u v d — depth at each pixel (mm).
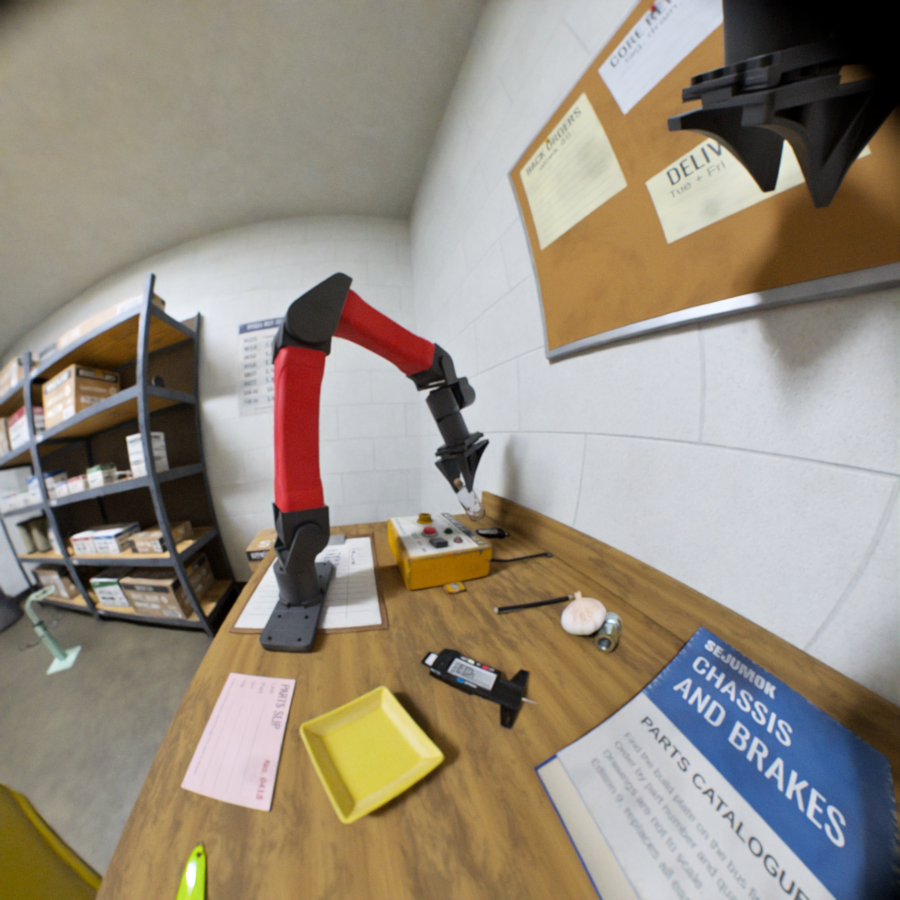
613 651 165
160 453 812
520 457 523
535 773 84
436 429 1074
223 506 1228
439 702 165
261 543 978
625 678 129
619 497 268
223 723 123
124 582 775
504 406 550
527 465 501
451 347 776
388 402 1241
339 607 301
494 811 66
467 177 287
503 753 107
